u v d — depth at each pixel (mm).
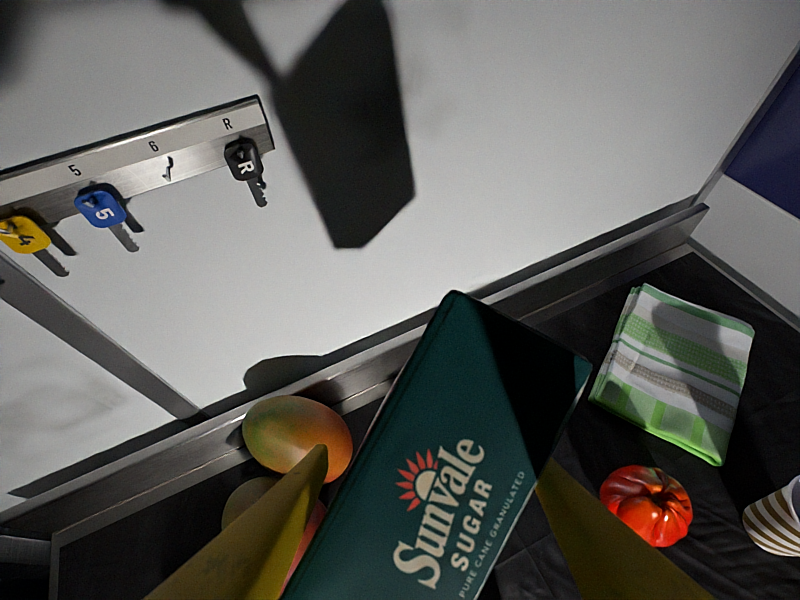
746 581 432
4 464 445
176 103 262
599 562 69
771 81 534
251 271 393
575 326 632
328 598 90
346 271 452
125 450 523
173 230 327
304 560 91
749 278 689
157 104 258
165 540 503
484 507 90
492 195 463
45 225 283
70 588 481
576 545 78
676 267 683
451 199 439
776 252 635
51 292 319
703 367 558
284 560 81
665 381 551
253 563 70
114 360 395
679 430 508
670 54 419
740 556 445
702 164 618
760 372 564
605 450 521
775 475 488
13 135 239
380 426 94
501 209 489
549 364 93
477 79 344
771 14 439
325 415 479
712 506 475
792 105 547
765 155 598
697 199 689
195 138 272
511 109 383
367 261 454
